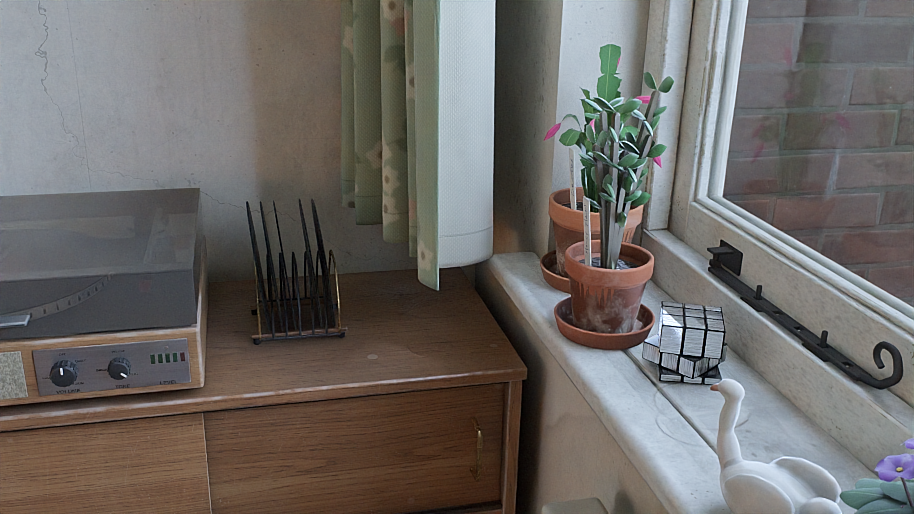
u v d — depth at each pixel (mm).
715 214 994
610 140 879
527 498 1272
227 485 1106
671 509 678
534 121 1139
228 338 1183
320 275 1397
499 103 1287
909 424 676
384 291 1343
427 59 952
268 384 1071
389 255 1440
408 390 1096
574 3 1018
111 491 1063
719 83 989
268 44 1283
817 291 815
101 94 1253
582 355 884
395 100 1108
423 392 1126
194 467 1078
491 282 1390
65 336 982
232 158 1327
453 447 1166
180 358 1013
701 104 1001
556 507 892
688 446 735
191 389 1055
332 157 1362
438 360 1139
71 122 1257
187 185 1325
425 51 951
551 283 1042
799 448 736
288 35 1285
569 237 1015
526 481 1272
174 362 1013
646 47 1052
